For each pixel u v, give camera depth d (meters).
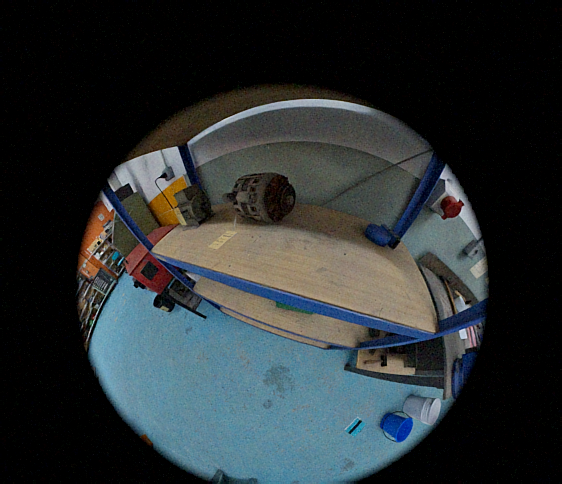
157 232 0.521
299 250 0.210
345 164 0.209
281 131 0.157
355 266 0.189
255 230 0.258
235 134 0.165
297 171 0.290
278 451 0.358
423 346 0.530
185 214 0.268
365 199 0.285
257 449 0.363
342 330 0.484
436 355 0.338
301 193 0.369
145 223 0.539
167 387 0.577
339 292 0.160
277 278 0.175
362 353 0.701
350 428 0.436
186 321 1.039
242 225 0.279
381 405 0.500
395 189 0.188
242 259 0.200
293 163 0.264
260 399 0.675
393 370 0.561
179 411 0.458
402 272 0.185
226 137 0.172
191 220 0.295
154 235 0.498
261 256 0.203
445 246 0.174
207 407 0.568
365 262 0.196
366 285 0.166
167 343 0.864
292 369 0.828
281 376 0.795
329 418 0.541
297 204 0.375
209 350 0.891
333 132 0.123
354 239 0.242
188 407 0.518
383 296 0.153
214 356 0.864
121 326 0.816
